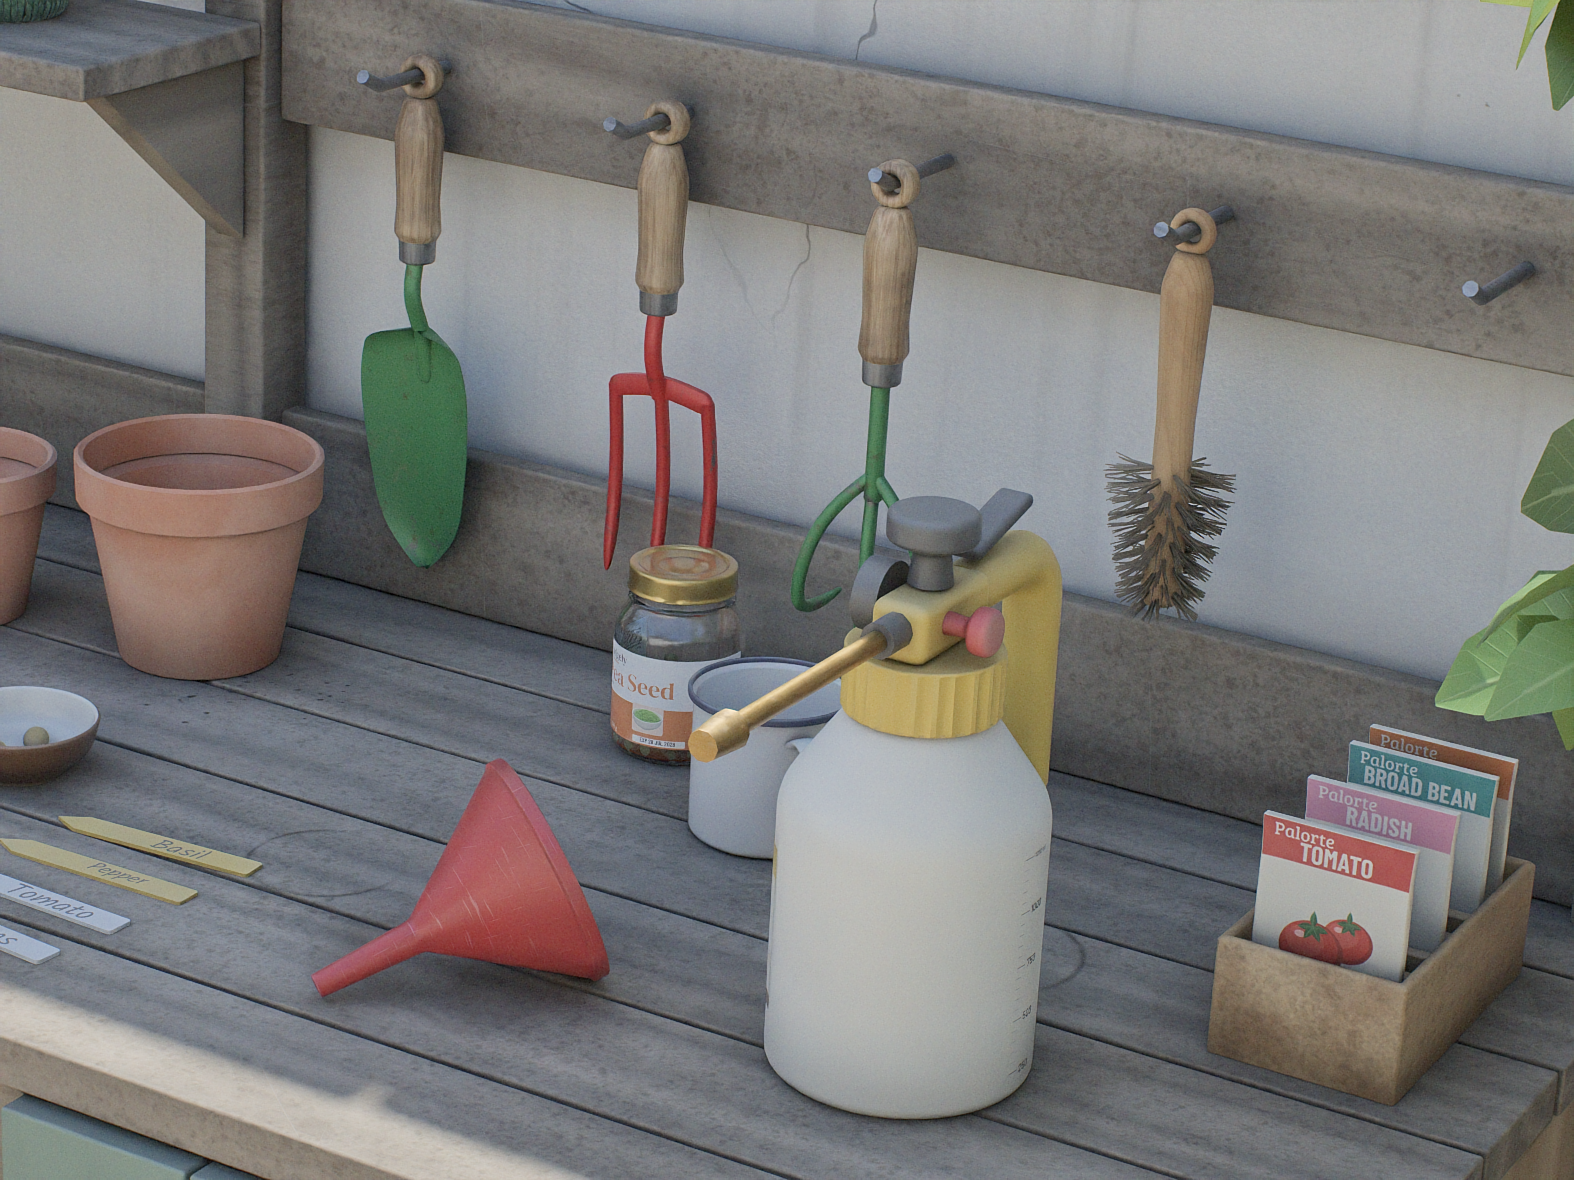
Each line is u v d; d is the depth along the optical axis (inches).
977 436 82.53
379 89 82.80
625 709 81.62
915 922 65.83
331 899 74.69
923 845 65.42
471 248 87.94
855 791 65.89
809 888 66.51
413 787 79.98
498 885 69.73
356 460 89.77
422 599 89.94
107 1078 67.61
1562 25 56.00
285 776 80.17
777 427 85.07
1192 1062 70.08
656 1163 65.52
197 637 84.24
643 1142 66.19
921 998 66.34
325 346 90.91
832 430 84.36
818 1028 67.14
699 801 77.74
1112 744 81.49
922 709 65.58
